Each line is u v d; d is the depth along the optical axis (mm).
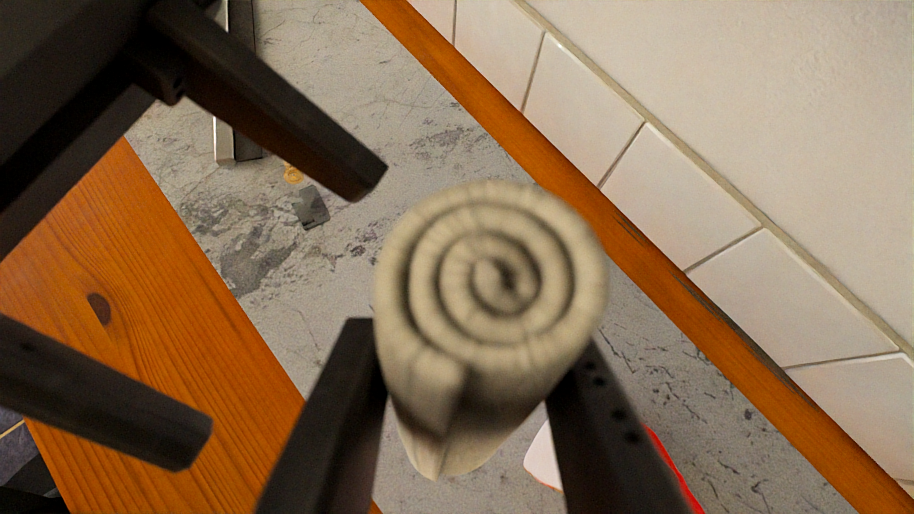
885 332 267
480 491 319
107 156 399
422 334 63
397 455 325
